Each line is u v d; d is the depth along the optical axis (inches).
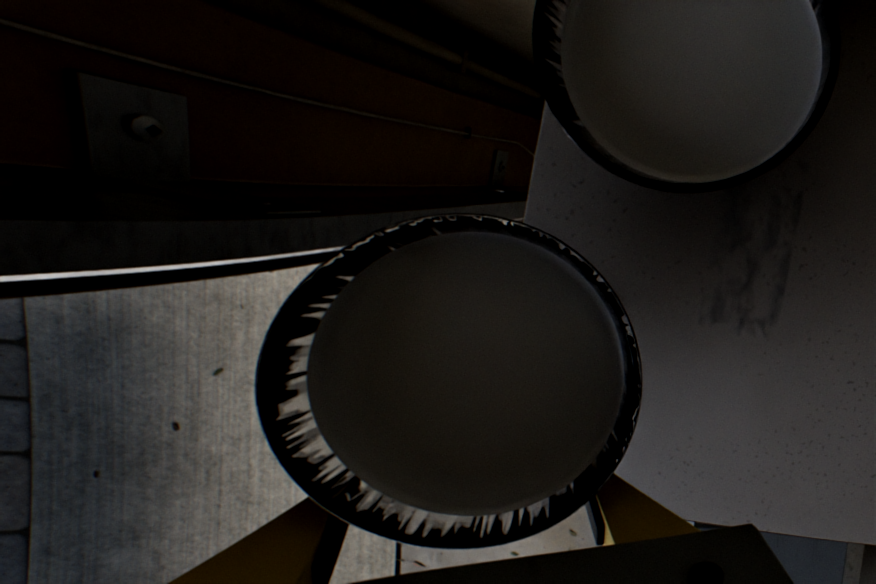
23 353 39.32
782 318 10.33
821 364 10.67
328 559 4.22
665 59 6.00
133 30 12.15
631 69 5.96
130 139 12.28
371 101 18.96
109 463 41.87
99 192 11.15
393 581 3.16
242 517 44.50
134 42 12.19
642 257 9.63
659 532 5.38
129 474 42.28
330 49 16.71
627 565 3.82
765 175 9.66
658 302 9.87
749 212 9.77
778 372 10.56
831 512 11.50
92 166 11.84
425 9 21.19
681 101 6.14
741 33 6.06
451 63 23.65
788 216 9.90
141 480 42.52
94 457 41.61
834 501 11.44
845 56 9.37
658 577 3.79
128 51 12.13
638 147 6.18
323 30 17.11
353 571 47.35
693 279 9.88
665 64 6.01
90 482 42.02
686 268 9.81
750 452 10.86
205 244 11.07
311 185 17.82
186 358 40.80
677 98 6.13
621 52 5.89
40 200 9.84
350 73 17.67
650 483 10.67
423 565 48.38
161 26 12.55
